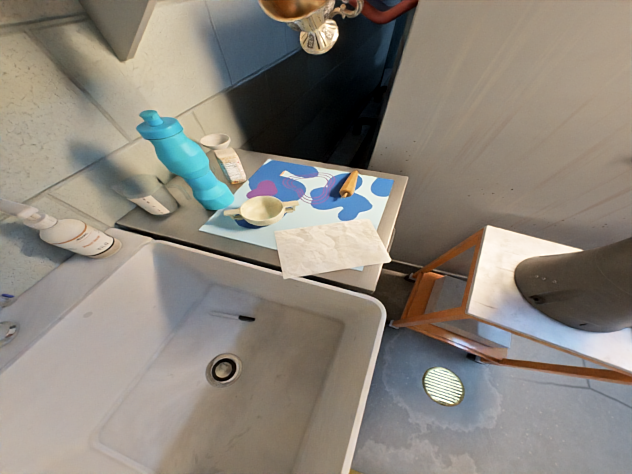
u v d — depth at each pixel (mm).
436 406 922
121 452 469
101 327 424
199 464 456
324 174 579
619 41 312
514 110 422
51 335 353
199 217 495
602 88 360
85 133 391
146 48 426
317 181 562
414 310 967
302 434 483
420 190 679
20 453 370
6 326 344
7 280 370
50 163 364
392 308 1177
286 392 529
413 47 382
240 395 527
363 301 393
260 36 686
